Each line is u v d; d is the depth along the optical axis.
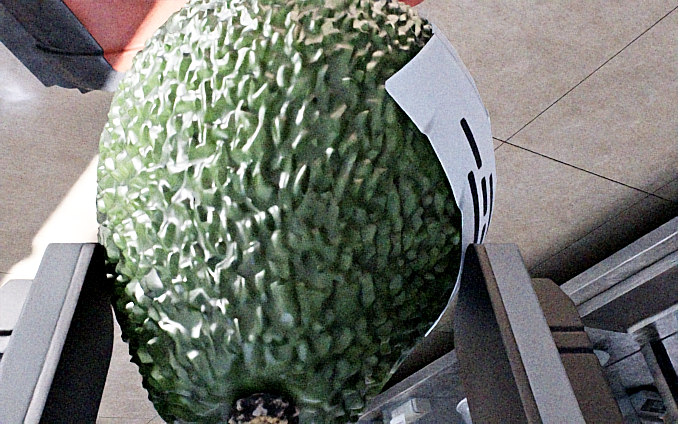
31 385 0.094
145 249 0.108
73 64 0.773
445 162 0.119
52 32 0.742
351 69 0.116
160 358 0.102
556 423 0.094
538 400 0.096
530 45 1.629
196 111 0.112
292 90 0.111
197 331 0.098
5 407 0.092
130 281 0.110
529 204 2.192
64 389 0.100
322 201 0.105
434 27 0.136
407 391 2.698
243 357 0.097
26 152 1.600
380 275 0.108
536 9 1.543
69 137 1.587
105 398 2.756
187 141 0.110
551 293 0.118
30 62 0.799
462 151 0.123
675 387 2.702
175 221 0.106
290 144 0.108
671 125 1.994
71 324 0.103
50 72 0.815
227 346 0.096
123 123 0.121
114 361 2.517
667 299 2.370
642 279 2.186
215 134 0.109
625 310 2.380
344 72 0.116
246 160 0.106
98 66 0.766
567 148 1.988
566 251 2.495
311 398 0.100
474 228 0.128
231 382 0.097
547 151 1.981
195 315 0.099
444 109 0.122
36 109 1.503
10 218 1.775
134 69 0.131
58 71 0.807
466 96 0.129
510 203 2.166
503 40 1.599
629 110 1.900
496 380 0.107
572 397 0.097
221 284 0.099
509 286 0.113
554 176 2.091
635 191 2.250
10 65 1.400
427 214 0.116
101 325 0.121
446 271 0.123
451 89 0.126
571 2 1.546
